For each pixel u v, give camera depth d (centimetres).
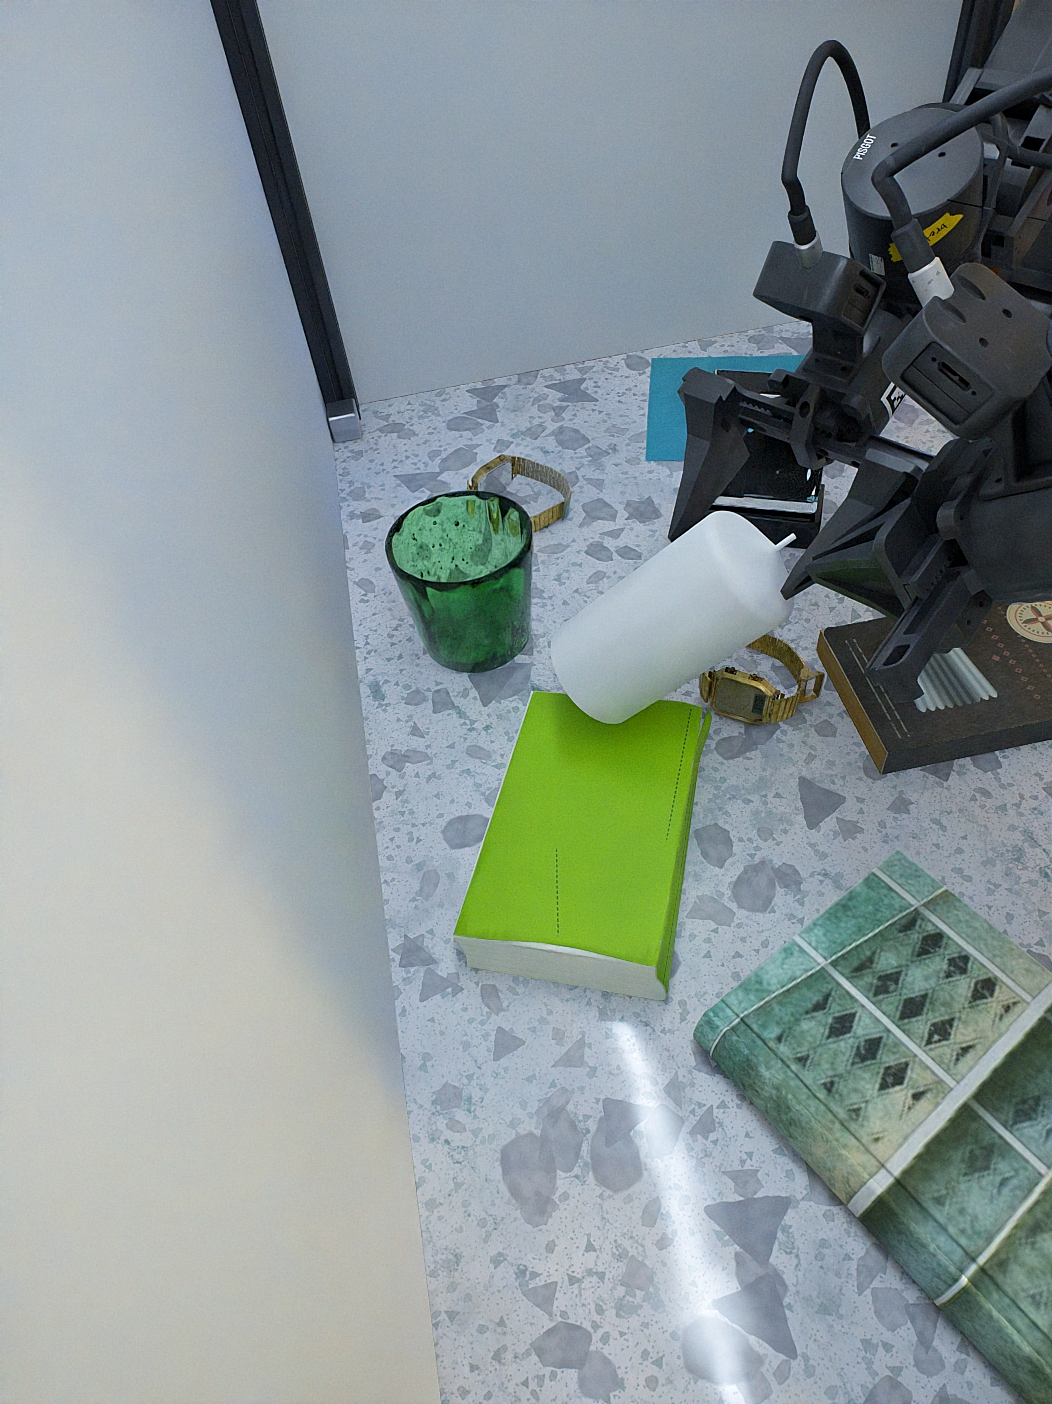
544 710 61.0
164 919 21.1
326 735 49.4
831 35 76.9
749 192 85.4
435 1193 46.8
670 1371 41.2
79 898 17.2
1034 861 55.3
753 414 52.6
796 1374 40.7
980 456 39.2
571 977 52.3
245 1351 20.3
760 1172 46.0
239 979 25.7
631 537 77.0
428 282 85.9
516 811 56.2
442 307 87.9
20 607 17.2
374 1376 30.8
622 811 55.3
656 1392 40.8
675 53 75.8
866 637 65.0
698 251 88.6
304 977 33.2
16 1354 12.4
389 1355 33.5
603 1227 45.2
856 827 57.9
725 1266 43.6
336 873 43.8
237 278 51.6
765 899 55.4
